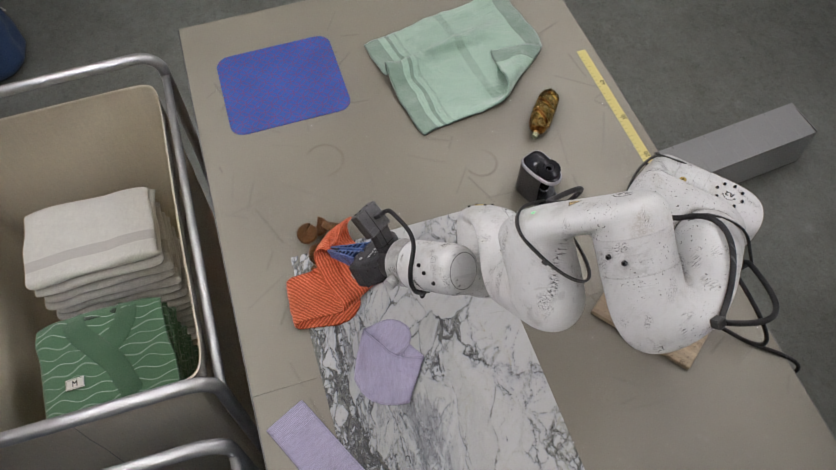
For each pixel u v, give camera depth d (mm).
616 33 2770
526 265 792
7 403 1513
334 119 1455
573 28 1582
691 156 2251
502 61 1514
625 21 2805
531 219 787
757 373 1160
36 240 1603
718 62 2683
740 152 2259
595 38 2757
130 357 1485
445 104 1466
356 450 1105
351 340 1201
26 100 2639
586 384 1156
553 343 1194
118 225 1620
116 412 1121
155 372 1468
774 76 2643
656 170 906
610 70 2668
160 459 1074
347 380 1165
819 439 1102
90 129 1615
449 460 1095
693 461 1088
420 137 1427
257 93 1493
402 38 1562
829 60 2683
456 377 1165
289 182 1375
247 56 1550
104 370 1473
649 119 2542
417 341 1199
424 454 1101
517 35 1566
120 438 1319
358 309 1229
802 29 2772
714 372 1162
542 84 1496
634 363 1173
